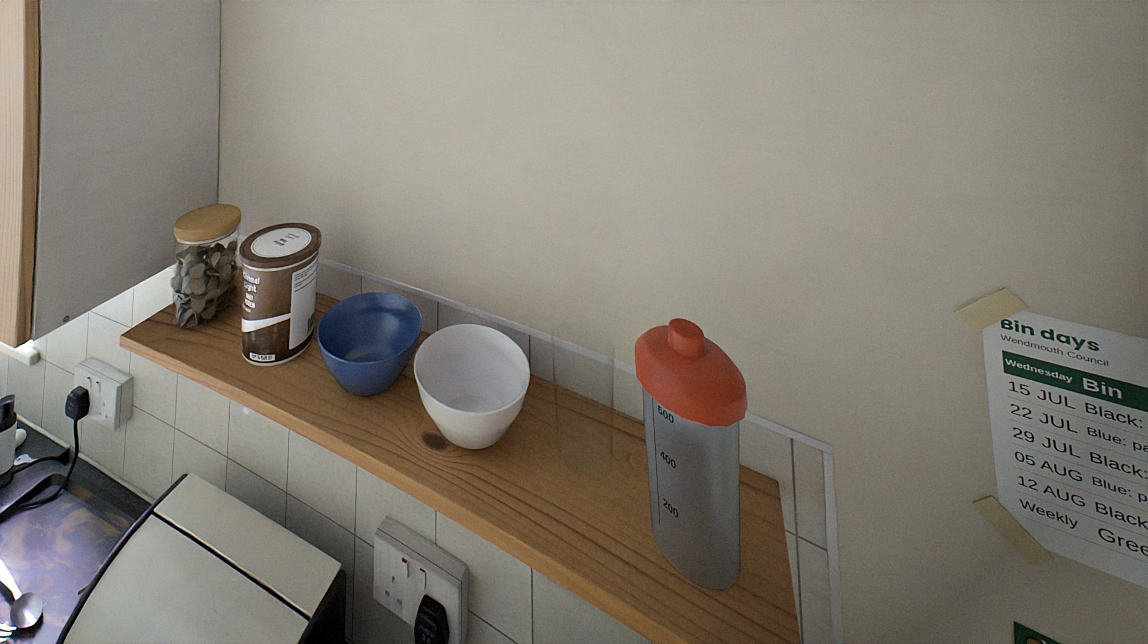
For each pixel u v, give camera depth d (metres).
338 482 0.968
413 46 0.876
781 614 0.538
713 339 0.685
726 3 0.663
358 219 0.939
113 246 0.927
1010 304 0.566
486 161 0.820
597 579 0.553
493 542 0.595
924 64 0.586
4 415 1.269
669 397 0.545
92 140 0.888
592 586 0.549
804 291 0.641
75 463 1.234
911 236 0.597
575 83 0.751
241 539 0.927
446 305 0.860
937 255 0.589
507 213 0.806
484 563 0.842
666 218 0.703
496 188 0.813
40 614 1.009
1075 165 0.545
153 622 0.853
